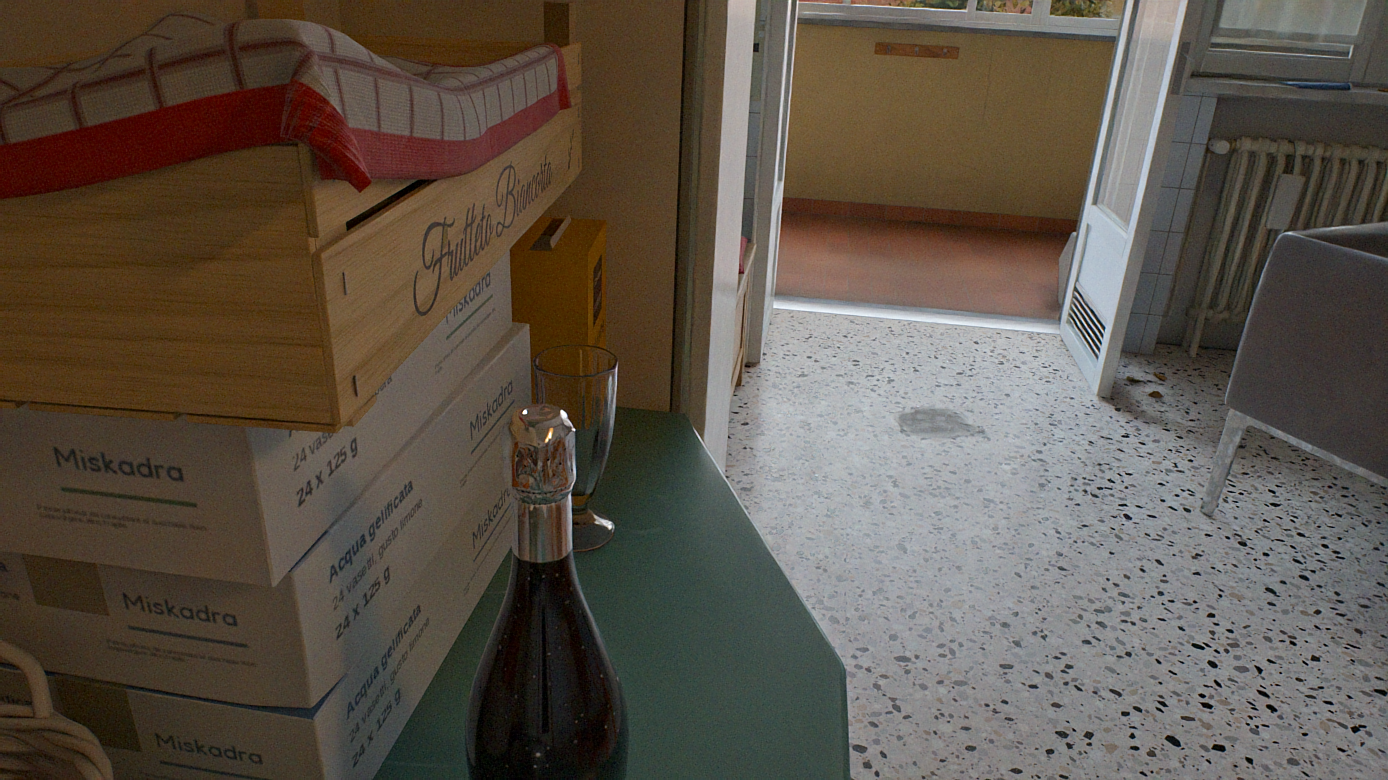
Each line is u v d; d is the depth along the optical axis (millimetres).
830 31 4799
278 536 482
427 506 667
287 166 364
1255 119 3164
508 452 450
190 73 348
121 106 352
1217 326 3460
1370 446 1956
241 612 515
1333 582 2107
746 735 680
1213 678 1794
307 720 540
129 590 522
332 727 562
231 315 391
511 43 887
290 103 331
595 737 499
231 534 472
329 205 382
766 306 3380
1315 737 1658
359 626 581
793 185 5141
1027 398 2985
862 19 4771
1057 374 3181
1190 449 2699
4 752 512
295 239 376
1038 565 2126
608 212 1092
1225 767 1586
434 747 656
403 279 471
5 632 554
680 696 714
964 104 4840
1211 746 1630
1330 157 3084
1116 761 1591
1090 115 4767
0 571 534
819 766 656
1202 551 2205
